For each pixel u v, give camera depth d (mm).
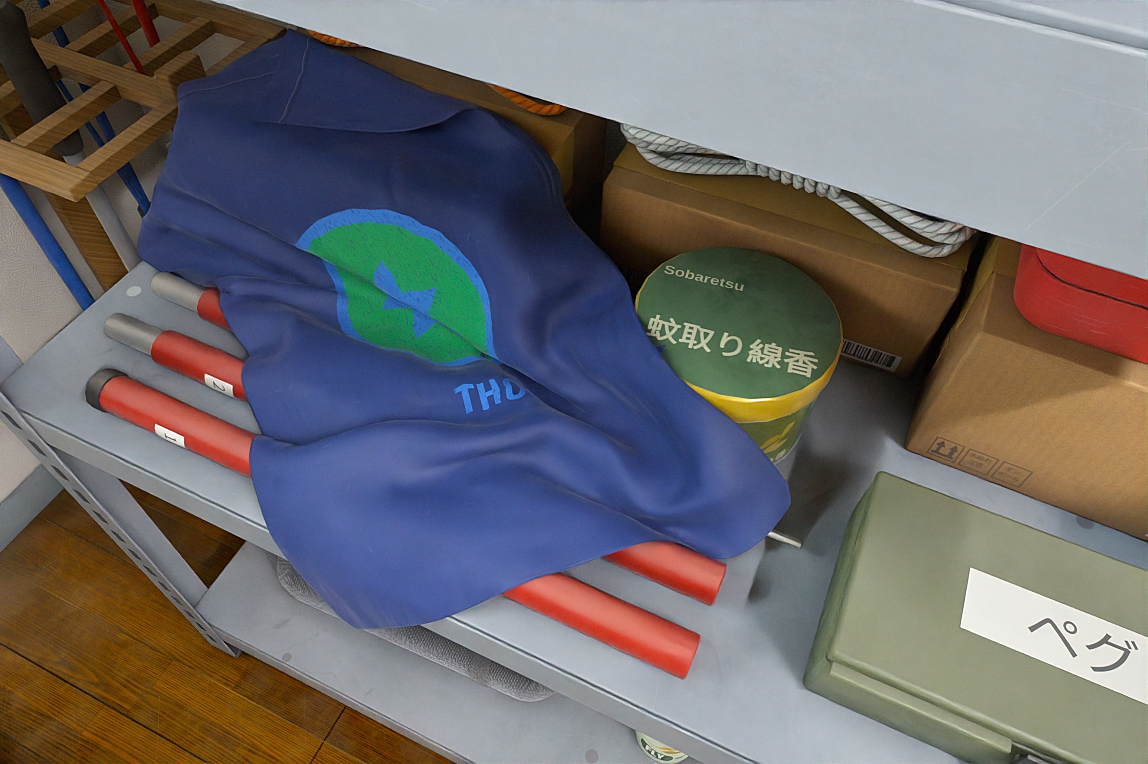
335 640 915
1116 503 533
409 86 614
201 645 1006
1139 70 127
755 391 495
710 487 503
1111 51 127
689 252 569
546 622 500
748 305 539
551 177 575
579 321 572
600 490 544
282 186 583
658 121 172
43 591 1042
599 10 159
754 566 528
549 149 594
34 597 1037
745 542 523
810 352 516
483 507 512
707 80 160
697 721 467
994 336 483
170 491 564
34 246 966
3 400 568
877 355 618
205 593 946
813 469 574
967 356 501
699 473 508
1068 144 140
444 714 870
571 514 512
